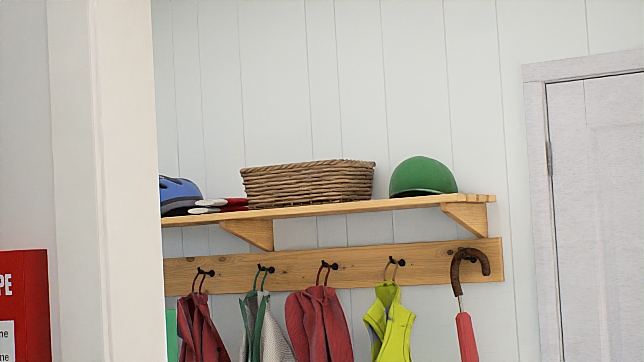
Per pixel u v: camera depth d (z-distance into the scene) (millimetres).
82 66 1625
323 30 3926
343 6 3893
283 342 3891
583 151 3503
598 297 3472
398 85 3791
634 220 3431
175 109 4202
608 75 3475
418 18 3764
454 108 3698
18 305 1624
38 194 1673
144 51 1700
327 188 3627
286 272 3946
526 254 3576
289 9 3990
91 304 1608
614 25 3466
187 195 3939
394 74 3799
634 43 3437
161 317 1686
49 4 1656
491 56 3644
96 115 1620
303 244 3942
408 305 3756
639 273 3420
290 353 3896
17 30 1699
